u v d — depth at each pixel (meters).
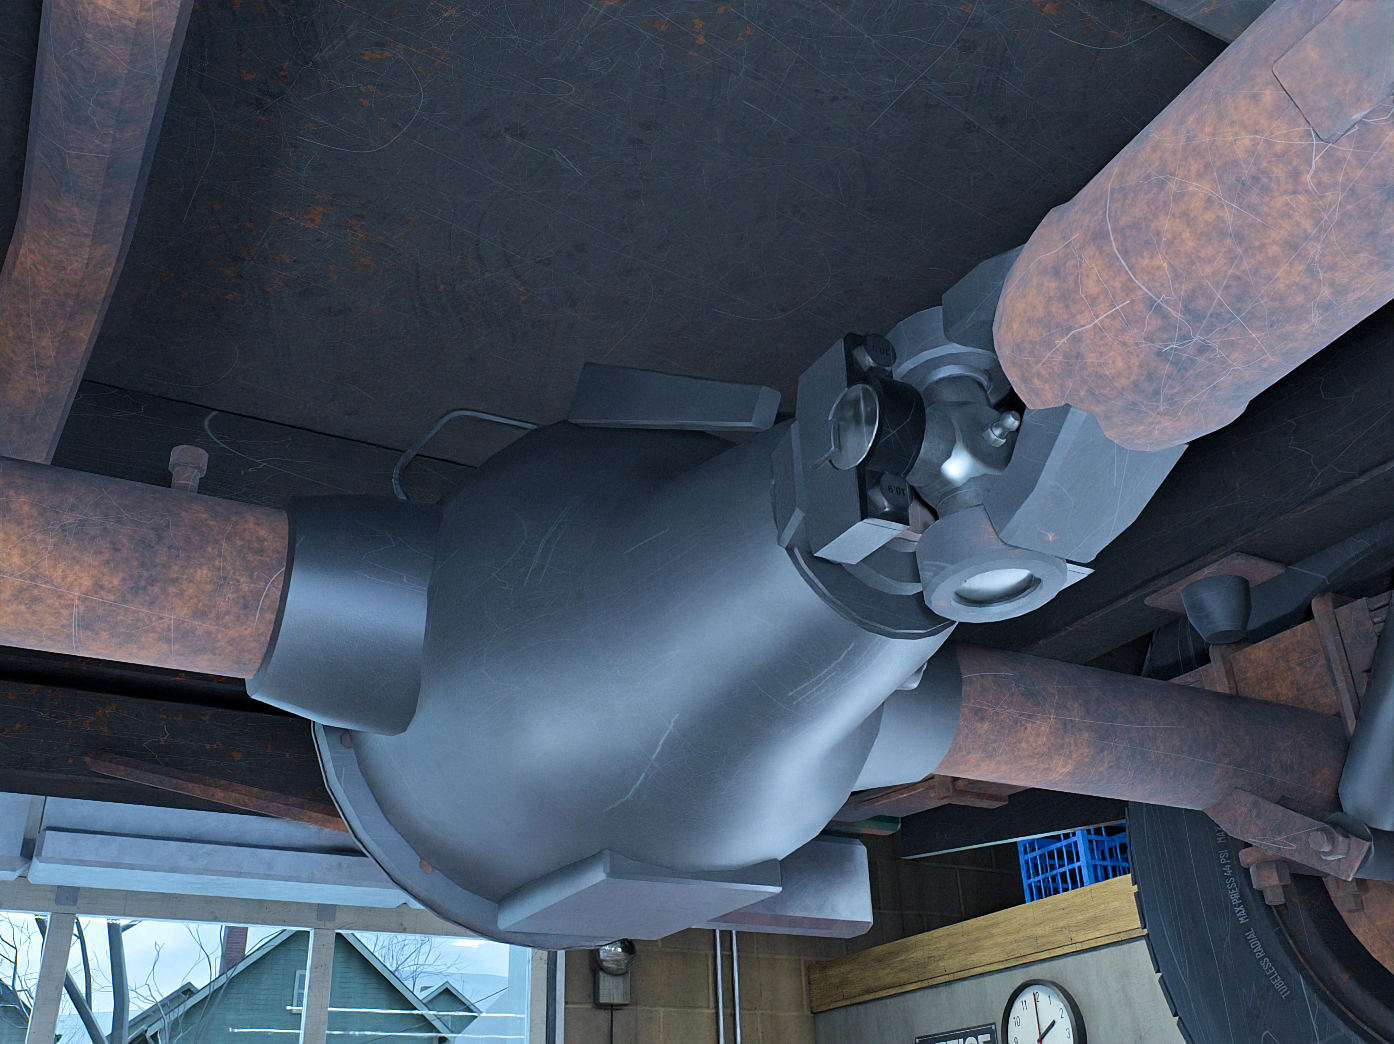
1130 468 0.381
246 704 1.557
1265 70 0.310
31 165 0.622
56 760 1.379
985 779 0.792
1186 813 1.222
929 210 0.951
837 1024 4.866
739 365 1.120
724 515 0.475
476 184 0.913
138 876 1.514
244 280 0.999
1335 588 1.155
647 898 0.607
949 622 0.474
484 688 0.558
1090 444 0.371
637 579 0.511
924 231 0.972
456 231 0.956
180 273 0.989
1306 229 0.311
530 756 0.550
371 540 0.597
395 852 0.681
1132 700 0.814
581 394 0.623
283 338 1.066
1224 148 0.317
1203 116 0.325
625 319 1.057
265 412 1.162
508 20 0.788
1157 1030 3.595
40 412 0.731
